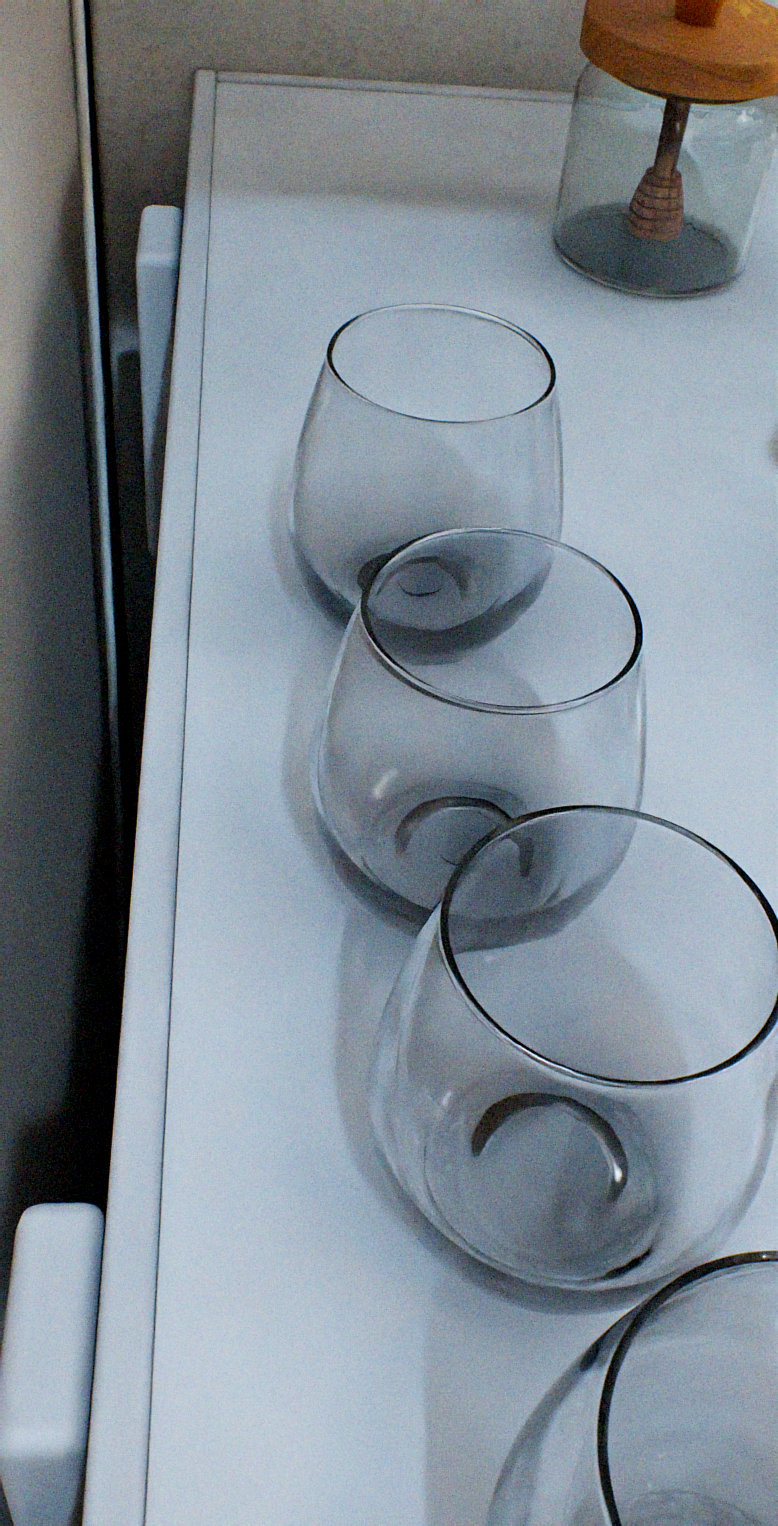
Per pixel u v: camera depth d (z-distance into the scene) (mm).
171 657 495
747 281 735
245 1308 342
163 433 771
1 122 636
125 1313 336
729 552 570
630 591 547
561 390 645
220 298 677
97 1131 1132
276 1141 373
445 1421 327
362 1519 312
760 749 492
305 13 877
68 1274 345
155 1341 335
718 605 545
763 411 647
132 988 399
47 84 782
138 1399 323
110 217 955
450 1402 330
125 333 1013
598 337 681
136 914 417
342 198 762
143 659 1219
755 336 695
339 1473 318
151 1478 314
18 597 700
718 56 636
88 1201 1069
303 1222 358
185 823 446
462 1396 332
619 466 606
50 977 836
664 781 477
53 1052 854
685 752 488
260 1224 357
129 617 1188
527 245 742
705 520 584
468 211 764
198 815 449
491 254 732
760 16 679
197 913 422
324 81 866
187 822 447
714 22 662
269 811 453
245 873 434
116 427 1066
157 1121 372
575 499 586
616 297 711
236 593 526
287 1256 352
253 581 532
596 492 591
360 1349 337
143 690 1243
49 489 808
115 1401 322
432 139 826
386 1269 351
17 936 709
